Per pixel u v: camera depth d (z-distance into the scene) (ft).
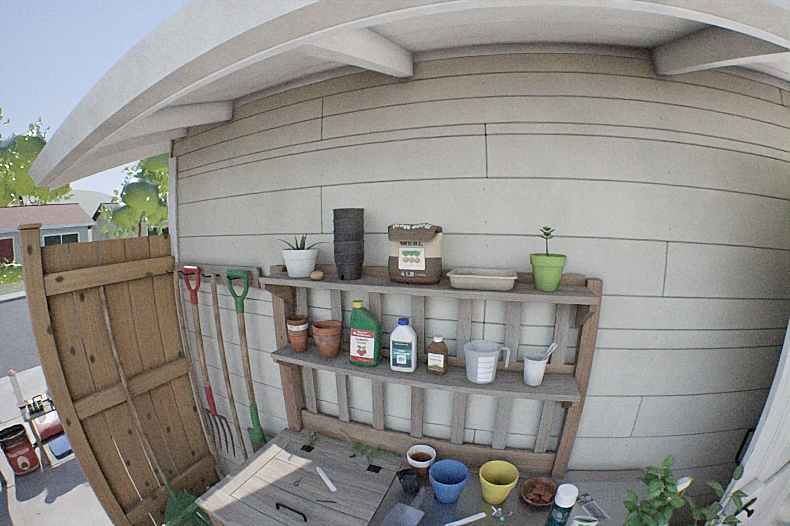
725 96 2.055
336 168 3.724
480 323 3.385
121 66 1.338
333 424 4.056
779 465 1.467
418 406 3.601
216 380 5.096
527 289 2.722
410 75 3.194
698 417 2.552
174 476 4.604
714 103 2.134
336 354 3.589
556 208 2.968
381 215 3.607
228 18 1.100
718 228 2.337
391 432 3.778
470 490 3.044
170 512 3.790
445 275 3.299
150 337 4.577
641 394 2.822
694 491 2.550
